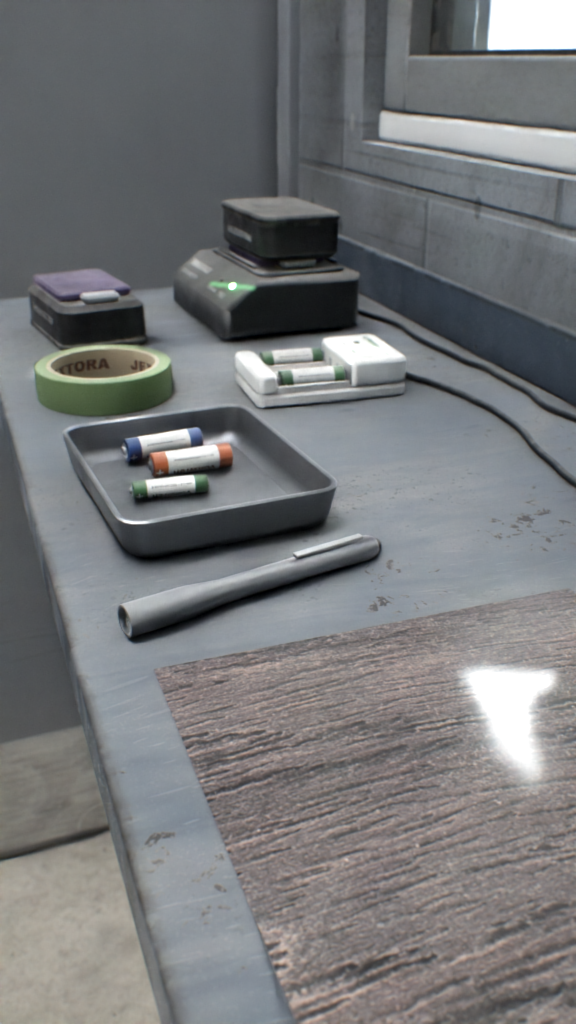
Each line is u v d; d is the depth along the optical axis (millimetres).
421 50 927
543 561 484
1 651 1351
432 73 883
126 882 320
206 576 469
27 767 1441
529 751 350
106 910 1410
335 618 434
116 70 1114
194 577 468
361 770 341
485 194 791
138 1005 1269
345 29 997
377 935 276
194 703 376
